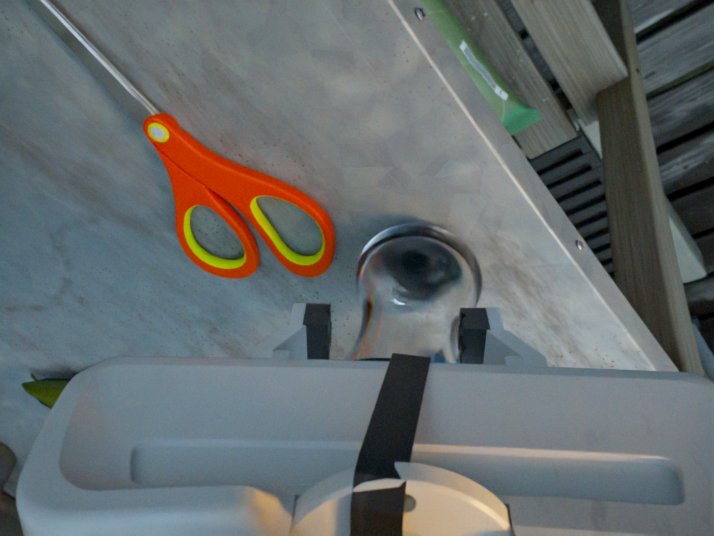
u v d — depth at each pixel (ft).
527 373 0.733
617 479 0.629
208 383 0.717
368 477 0.556
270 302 1.238
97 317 1.353
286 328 0.848
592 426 0.671
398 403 0.657
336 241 1.117
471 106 0.945
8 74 1.024
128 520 0.545
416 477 0.556
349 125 0.973
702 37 3.609
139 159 1.079
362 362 0.750
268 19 0.895
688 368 1.809
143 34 0.942
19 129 1.086
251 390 0.708
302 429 0.663
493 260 1.084
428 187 1.017
